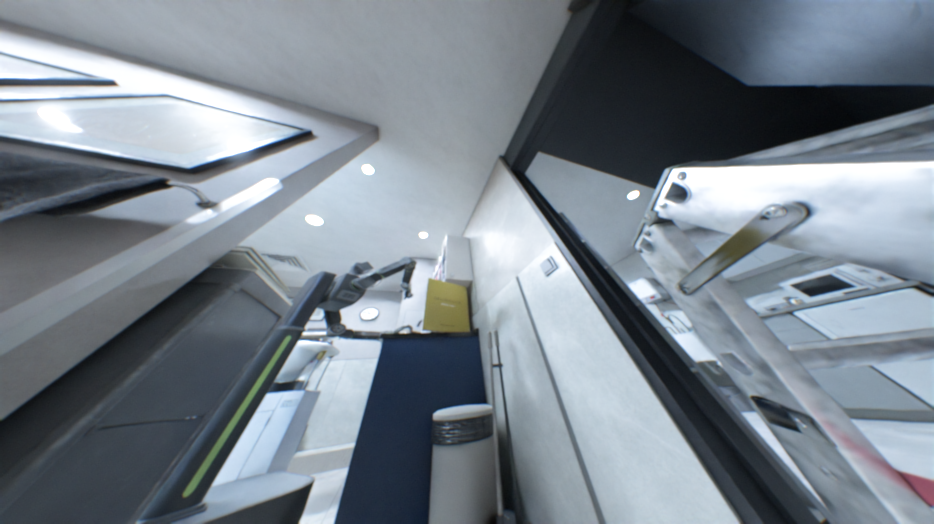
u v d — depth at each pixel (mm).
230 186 554
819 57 763
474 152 1742
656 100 1527
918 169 105
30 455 254
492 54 1232
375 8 1046
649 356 455
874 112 1591
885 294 1325
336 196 1994
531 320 861
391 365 1100
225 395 519
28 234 330
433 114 1473
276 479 729
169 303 419
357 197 2026
